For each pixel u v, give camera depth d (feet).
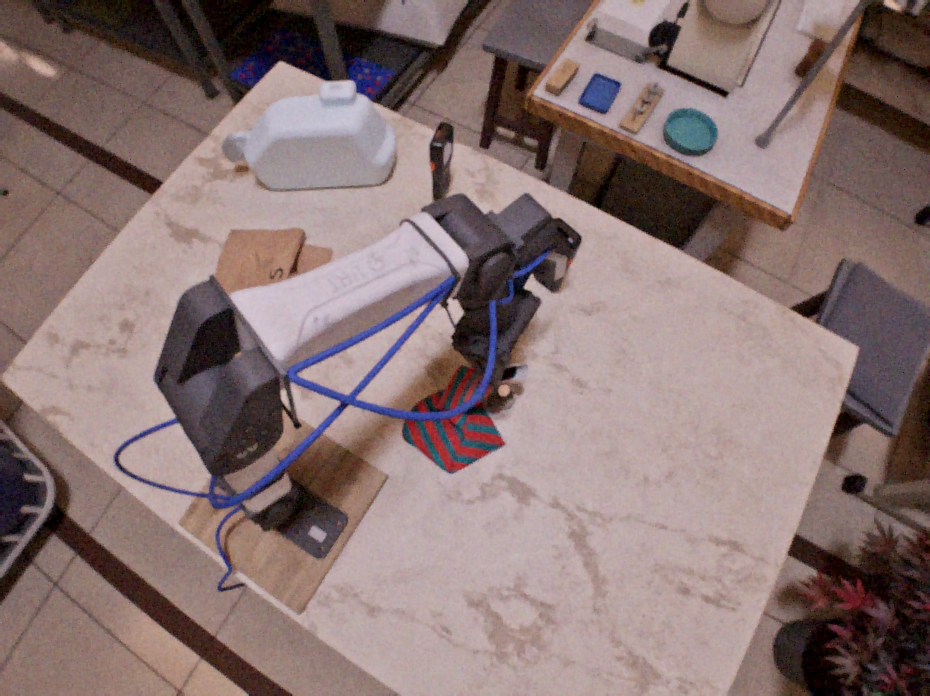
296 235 2.754
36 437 4.948
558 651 2.169
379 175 2.863
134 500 4.738
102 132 6.264
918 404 4.924
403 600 2.250
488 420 2.475
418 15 5.466
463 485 2.414
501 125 5.633
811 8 3.423
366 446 2.481
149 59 6.686
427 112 6.225
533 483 2.412
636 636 2.181
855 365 3.430
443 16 5.553
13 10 7.251
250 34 6.778
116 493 4.760
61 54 6.813
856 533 4.527
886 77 5.496
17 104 6.513
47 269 5.602
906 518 4.396
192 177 3.029
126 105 6.407
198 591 4.466
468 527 2.351
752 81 3.190
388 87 5.751
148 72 6.599
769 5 2.541
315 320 1.148
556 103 3.127
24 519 4.122
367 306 1.233
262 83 3.272
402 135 3.099
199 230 2.902
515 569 2.287
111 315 2.734
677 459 2.436
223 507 1.221
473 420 2.491
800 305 4.414
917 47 5.333
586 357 2.614
